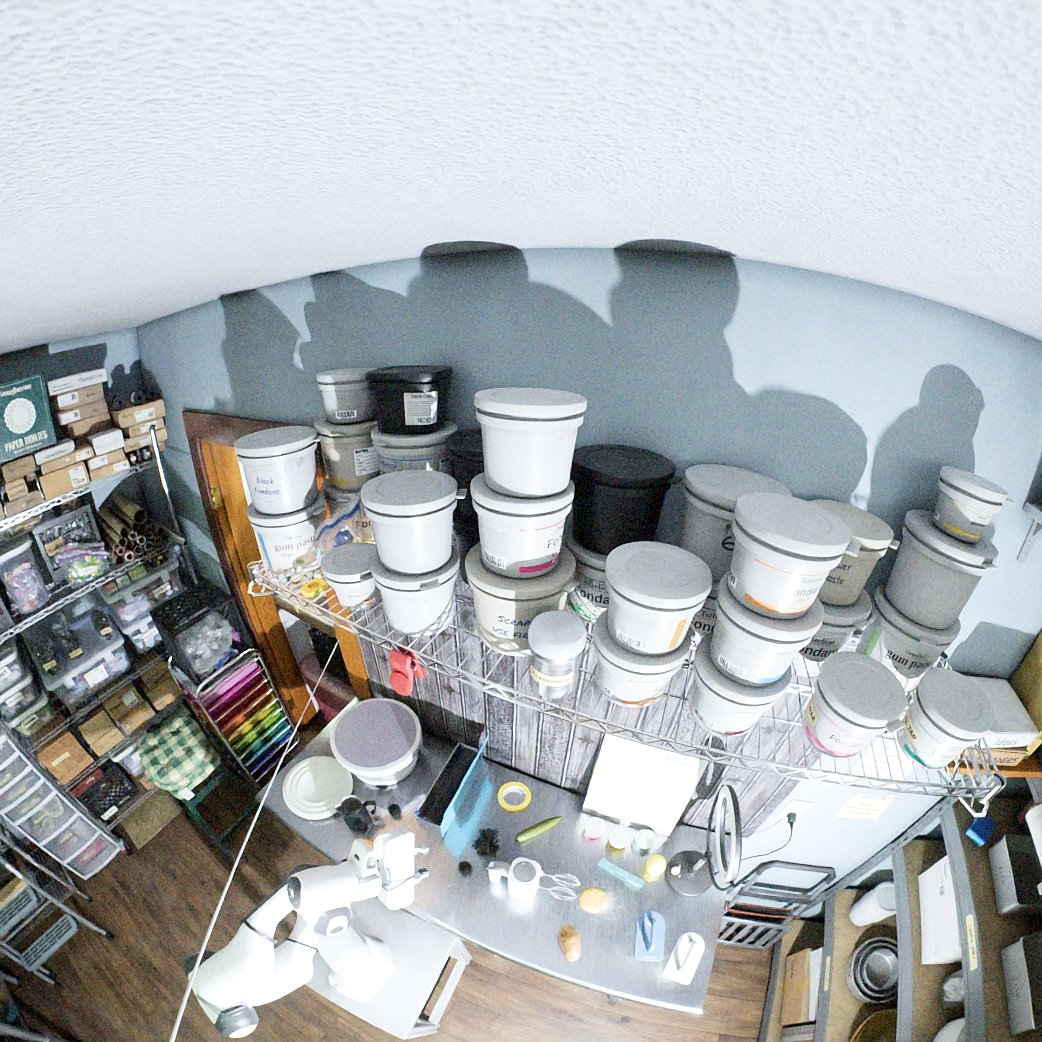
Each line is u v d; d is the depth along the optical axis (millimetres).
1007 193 119
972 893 412
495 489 561
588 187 347
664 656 517
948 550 434
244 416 1211
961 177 134
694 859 972
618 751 1062
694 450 717
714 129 194
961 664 611
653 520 660
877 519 550
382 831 1043
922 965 406
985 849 495
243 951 412
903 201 203
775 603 410
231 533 1637
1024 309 289
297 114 171
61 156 103
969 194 146
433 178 326
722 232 439
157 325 1309
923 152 131
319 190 321
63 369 1122
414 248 677
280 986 453
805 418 617
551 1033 862
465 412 872
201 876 1203
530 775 1313
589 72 151
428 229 536
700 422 695
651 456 703
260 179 261
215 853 1344
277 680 1995
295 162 244
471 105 191
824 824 914
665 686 556
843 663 485
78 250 267
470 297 768
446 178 328
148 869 1107
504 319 760
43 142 80
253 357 1091
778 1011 769
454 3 96
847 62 91
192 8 56
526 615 609
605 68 146
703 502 578
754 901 1215
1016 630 530
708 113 175
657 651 509
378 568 637
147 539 1415
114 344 1335
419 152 262
